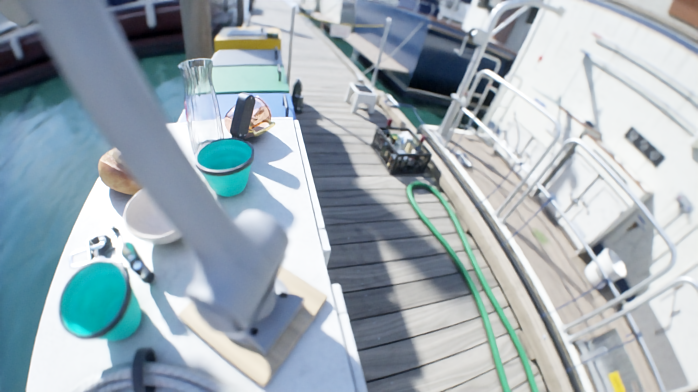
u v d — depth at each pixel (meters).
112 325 0.217
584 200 1.631
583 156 1.575
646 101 1.110
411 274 1.378
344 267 1.357
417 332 1.170
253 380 0.280
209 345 0.296
